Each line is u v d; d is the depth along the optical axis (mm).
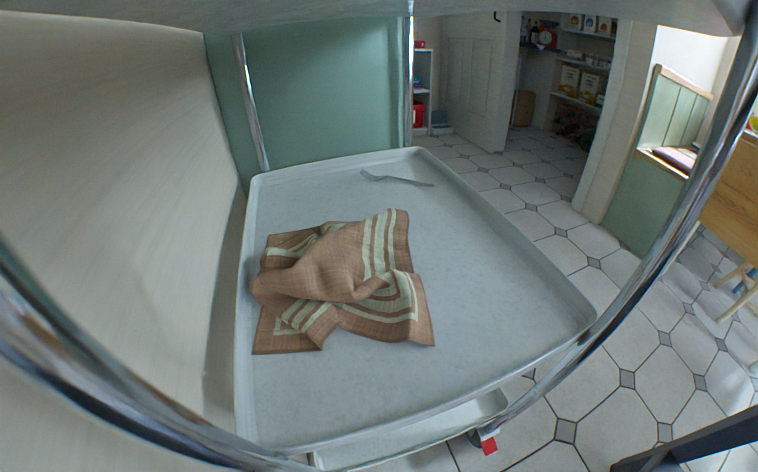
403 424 192
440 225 415
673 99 773
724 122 72
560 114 2282
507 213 1295
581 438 490
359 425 204
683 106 830
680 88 738
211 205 368
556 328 259
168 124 250
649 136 872
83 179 116
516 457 498
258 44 419
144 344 151
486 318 281
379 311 298
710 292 720
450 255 363
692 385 471
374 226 386
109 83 139
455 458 524
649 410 478
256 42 415
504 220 382
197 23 193
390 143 630
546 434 526
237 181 553
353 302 295
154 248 198
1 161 54
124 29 146
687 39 592
